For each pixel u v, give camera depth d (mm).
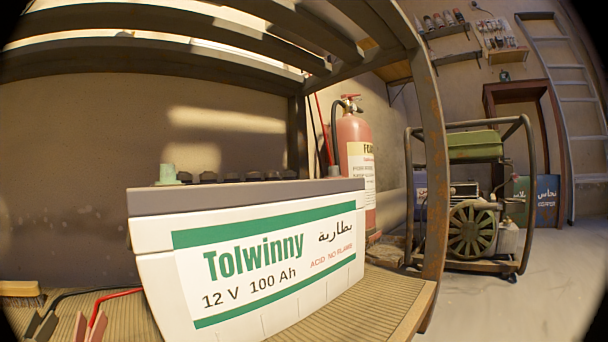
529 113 640
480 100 935
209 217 156
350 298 271
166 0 299
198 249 146
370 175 572
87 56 167
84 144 226
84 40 135
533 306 159
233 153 469
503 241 404
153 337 146
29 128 108
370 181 572
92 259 223
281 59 374
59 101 164
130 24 161
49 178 162
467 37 876
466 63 953
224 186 167
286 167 579
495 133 429
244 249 176
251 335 171
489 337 174
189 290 135
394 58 332
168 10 180
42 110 131
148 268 114
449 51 1032
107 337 106
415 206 1230
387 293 268
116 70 241
